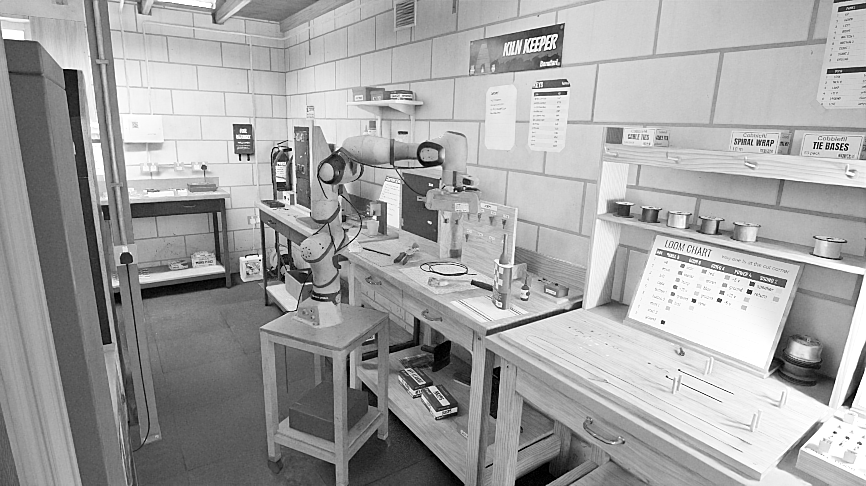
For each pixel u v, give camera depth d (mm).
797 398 1131
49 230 270
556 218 2007
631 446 1113
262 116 4622
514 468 1532
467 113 2414
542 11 1944
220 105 4385
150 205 3833
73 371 292
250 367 2971
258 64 4496
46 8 3523
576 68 1837
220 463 2122
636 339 1439
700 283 1443
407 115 2887
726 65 1393
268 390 1967
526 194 2136
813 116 1231
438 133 2643
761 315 1298
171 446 2218
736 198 1413
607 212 1661
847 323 1218
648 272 1580
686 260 1492
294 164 3463
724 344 1353
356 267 2420
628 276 1751
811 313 1283
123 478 465
